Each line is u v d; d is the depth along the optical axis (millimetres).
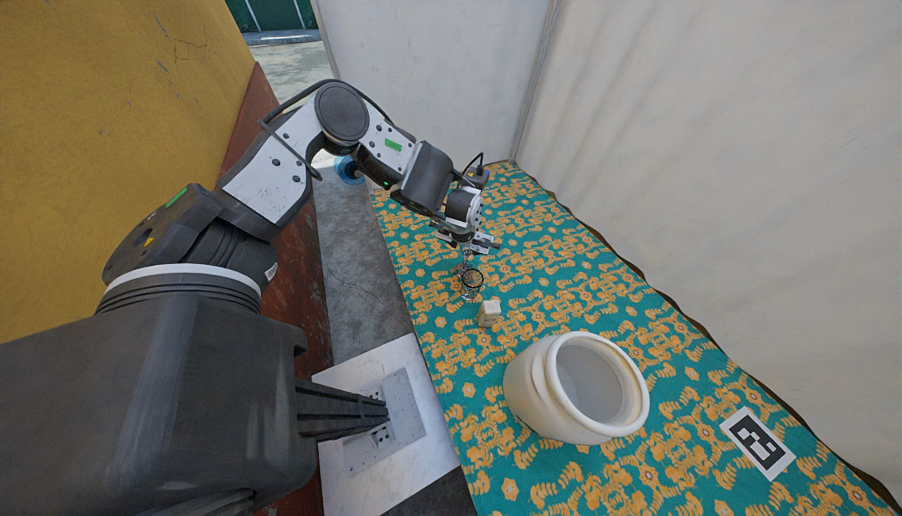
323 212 2006
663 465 431
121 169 471
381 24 589
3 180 307
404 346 853
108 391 99
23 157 334
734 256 505
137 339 113
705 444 450
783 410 487
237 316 166
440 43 665
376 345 1309
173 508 107
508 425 467
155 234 187
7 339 270
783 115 392
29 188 330
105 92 490
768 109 404
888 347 361
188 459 103
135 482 87
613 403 383
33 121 358
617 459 436
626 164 651
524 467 427
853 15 315
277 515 547
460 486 958
